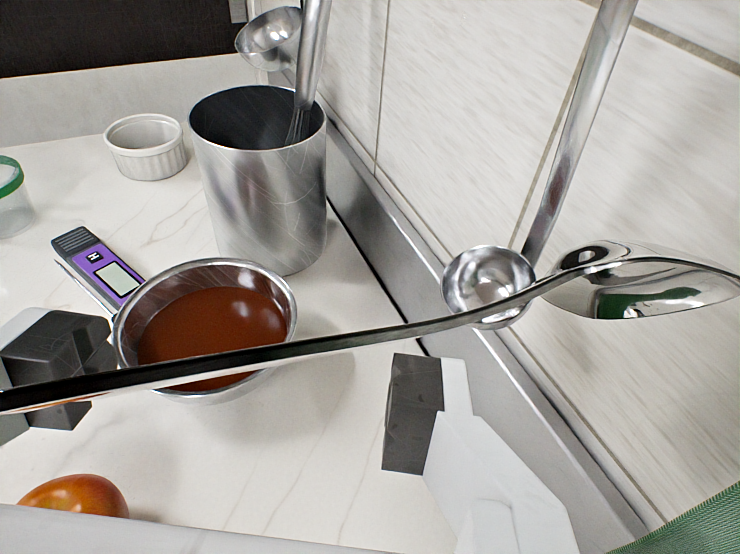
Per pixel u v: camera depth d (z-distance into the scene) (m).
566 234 0.261
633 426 0.255
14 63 0.662
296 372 0.412
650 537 0.150
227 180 0.398
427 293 0.401
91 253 0.462
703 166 0.184
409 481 0.355
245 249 0.455
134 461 0.349
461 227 0.357
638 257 0.132
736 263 0.183
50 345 0.085
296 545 0.050
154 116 0.601
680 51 0.181
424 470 0.088
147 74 0.749
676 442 0.232
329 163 0.543
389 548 0.323
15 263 0.471
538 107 0.254
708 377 0.207
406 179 0.417
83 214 0.529
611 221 0.231
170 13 0.707
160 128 0.611
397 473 0.358
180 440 0.362
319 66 0.397
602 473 0.278
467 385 0.087
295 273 0.493
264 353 0.078
